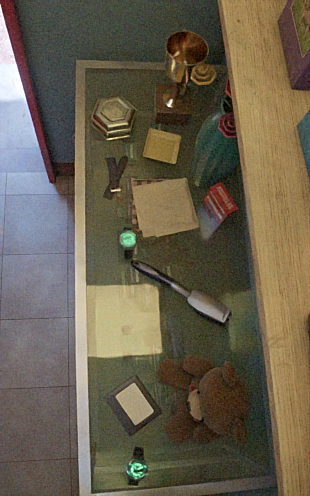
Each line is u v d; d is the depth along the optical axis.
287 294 0.496
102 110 1.008
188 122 1.075
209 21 1.132
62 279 1.880
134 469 0.789
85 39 1.173
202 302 0.907
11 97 2.102
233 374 0.684
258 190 0.530
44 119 1.550
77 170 1.013
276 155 0.549
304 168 0.549
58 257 1.906
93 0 1.040
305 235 0.522
